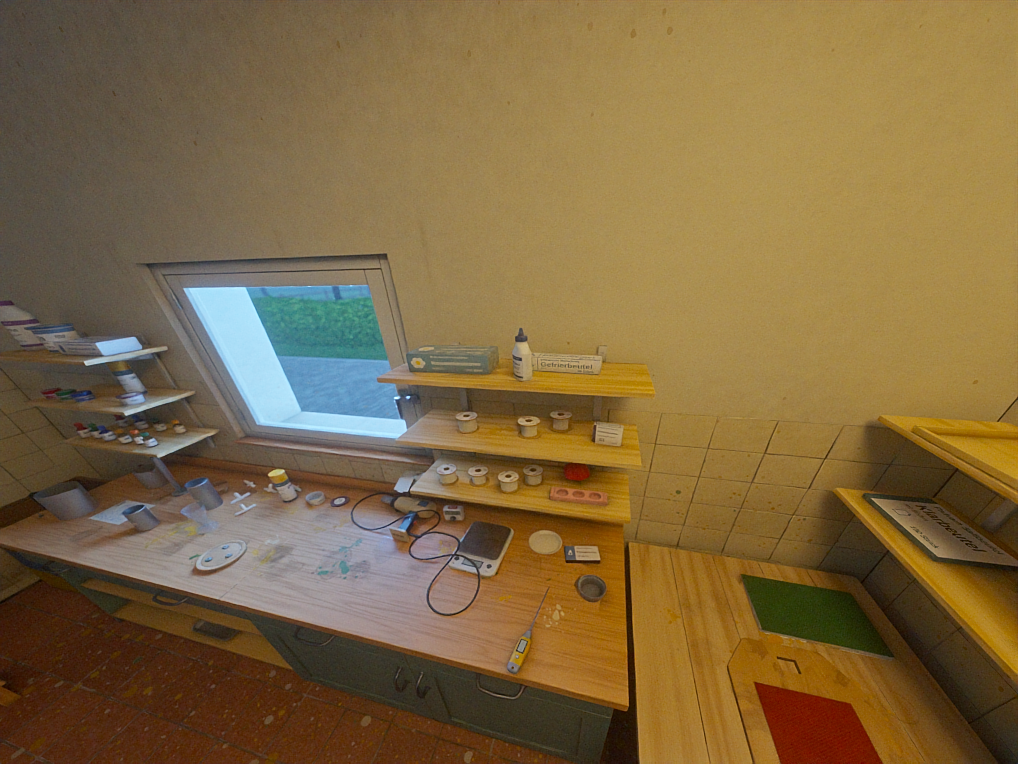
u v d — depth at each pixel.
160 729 1.331
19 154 1.092
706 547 1.290
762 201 0.728
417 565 1.160
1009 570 0.718
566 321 0.963
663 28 0.632
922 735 0.764
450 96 0.758
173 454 1.811
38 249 1.289
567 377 0.854
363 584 1.096
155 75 0.876
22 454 1.889
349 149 0.862
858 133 0.644
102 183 1.077
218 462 1.737
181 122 0.923
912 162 0.648
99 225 1.165
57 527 1.385
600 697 0.794
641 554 1.257
